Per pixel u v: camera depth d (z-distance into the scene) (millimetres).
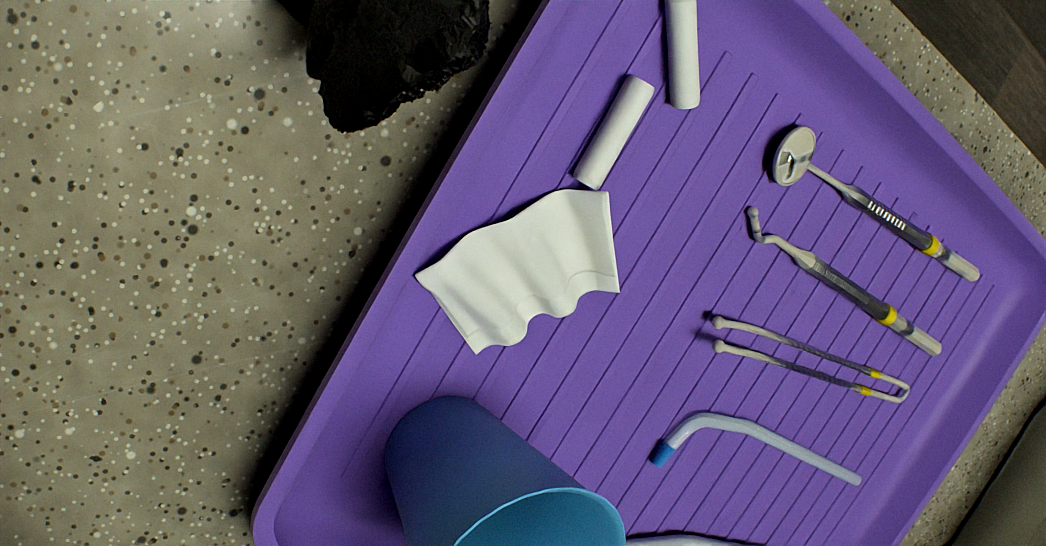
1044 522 497
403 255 264
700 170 325
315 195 268
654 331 348
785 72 326
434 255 291
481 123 258
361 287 287
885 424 448
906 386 434
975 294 441
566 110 290
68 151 229
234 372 278
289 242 270
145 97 234
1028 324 450
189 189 249
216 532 298
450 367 310
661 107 308
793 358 392
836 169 357
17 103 218
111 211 241
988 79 1773
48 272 239
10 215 228
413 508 275
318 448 299
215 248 260
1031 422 527
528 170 293
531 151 291
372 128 267
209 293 264
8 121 219
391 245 286
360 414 302
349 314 289
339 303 286
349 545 310
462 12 187
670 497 392
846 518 468
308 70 220
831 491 450
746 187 340
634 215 320
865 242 384
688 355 360
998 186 420
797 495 437
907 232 381
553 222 303
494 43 274
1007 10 1721
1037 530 499
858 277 391
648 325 345
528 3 274
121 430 268
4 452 252
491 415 309
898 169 376
